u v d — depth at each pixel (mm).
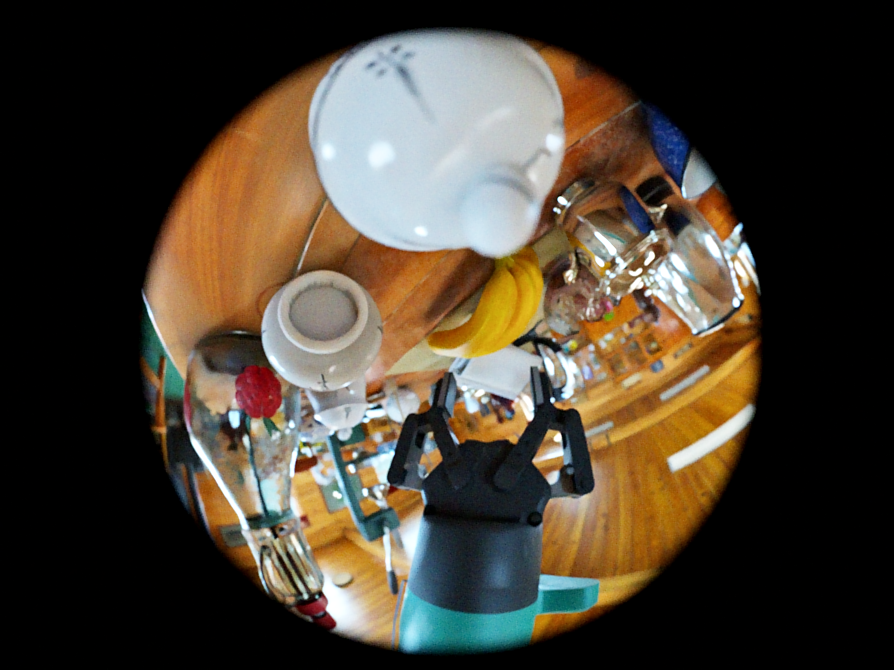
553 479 2816
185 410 95
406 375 527
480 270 252
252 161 58
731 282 111
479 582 54
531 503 93
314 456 1220
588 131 104
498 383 448
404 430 152
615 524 1139
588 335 4769
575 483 93
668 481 1124
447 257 209
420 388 734
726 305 120
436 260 208
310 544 2347
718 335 2463
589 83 61
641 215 119
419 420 159
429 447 5665
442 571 61
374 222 56
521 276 192
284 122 51
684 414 1861
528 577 57
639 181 166
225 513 1570
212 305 113
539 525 81
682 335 3147
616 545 897
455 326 372
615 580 514
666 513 816
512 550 65
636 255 126
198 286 91
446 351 258
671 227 154
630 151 122
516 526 75
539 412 134
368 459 583
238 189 65
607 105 76
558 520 1712
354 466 573
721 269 116
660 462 1473
